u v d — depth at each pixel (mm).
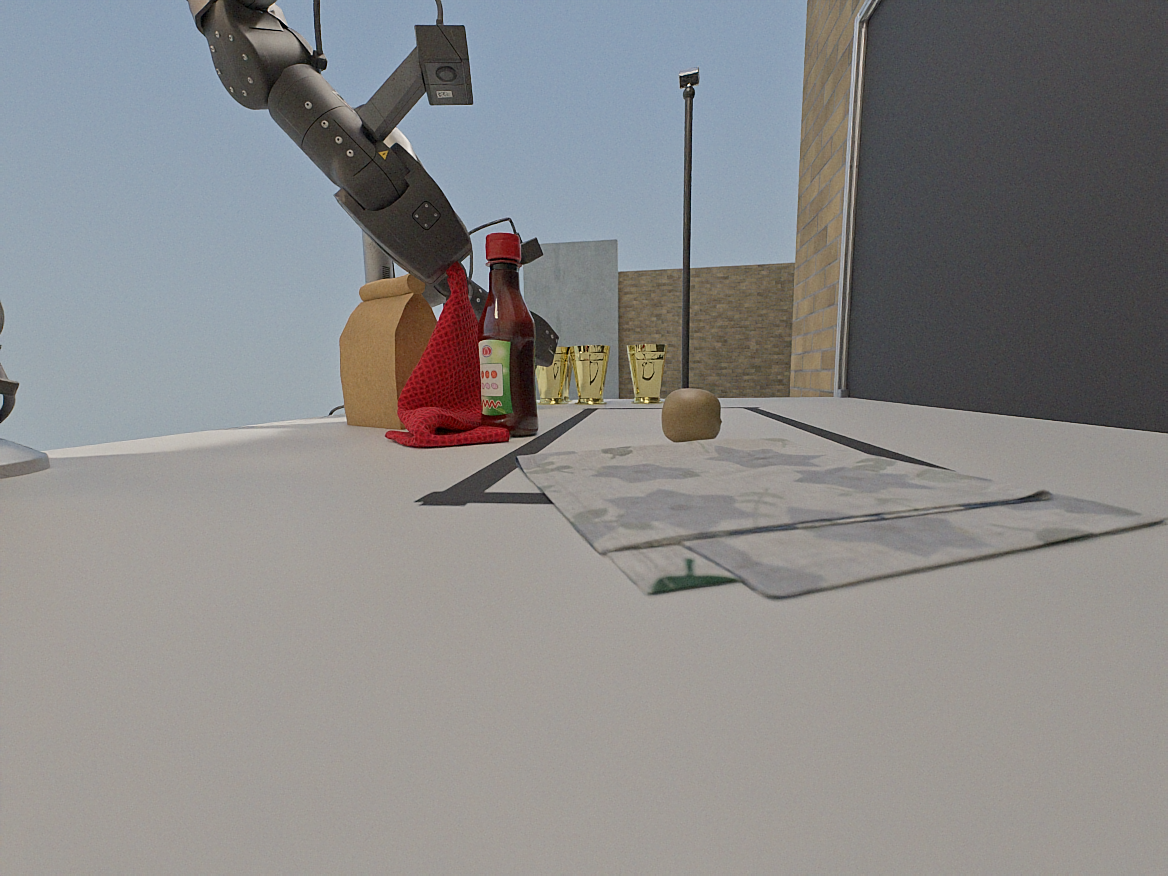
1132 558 161
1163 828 68
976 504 212
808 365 1919
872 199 1033
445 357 519
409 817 70
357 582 150
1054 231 575
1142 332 475
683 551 168
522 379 494
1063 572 151
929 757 80
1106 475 283
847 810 70
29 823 72
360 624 125
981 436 451
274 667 107
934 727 86
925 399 831
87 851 67
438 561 166
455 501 244
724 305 10365
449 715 91
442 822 69
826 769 77
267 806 73
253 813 72
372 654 111
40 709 96
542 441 464
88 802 75
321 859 65
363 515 224
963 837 66
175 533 203
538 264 10635
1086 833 67
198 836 68
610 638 116
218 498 261
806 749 81
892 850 65
